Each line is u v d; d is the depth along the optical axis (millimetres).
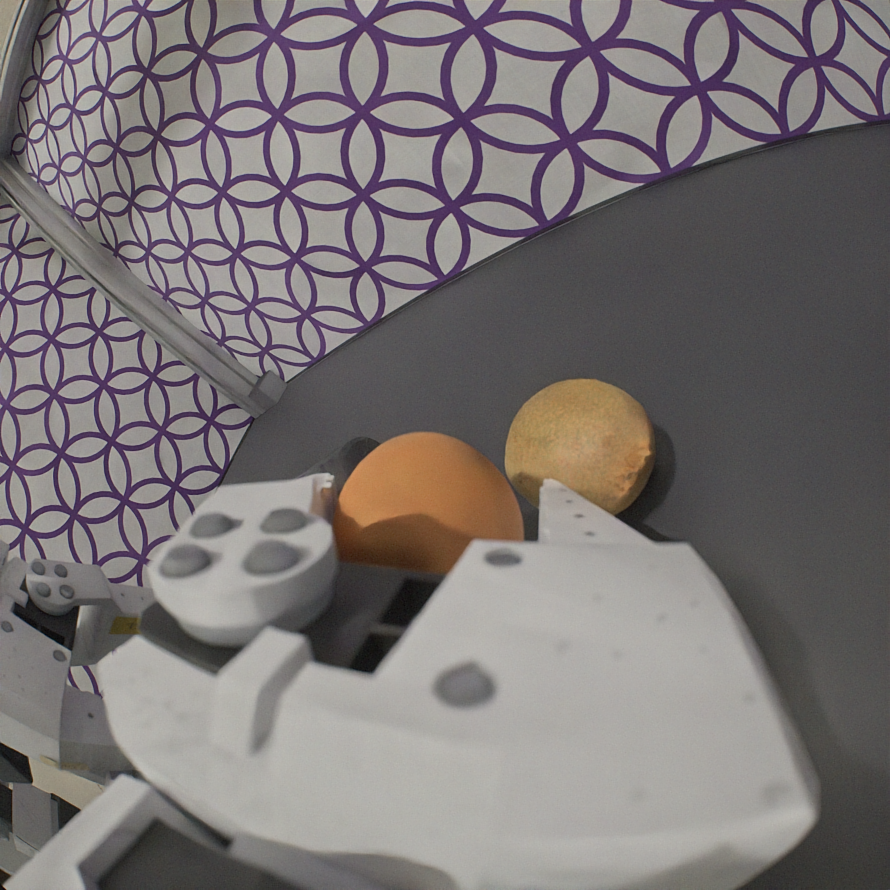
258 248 373
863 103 98
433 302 367
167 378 487
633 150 228
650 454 111
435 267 362
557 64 188
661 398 151
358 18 172
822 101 122
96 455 388
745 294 145
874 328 91
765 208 159
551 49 178
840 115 121
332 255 369
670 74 167
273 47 190
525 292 269
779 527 94
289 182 304
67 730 52
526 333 239
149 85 199
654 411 150
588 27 156
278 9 158
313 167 289
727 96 163
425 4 161
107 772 233
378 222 331
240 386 542
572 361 199
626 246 224
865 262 101
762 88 143
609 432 111
